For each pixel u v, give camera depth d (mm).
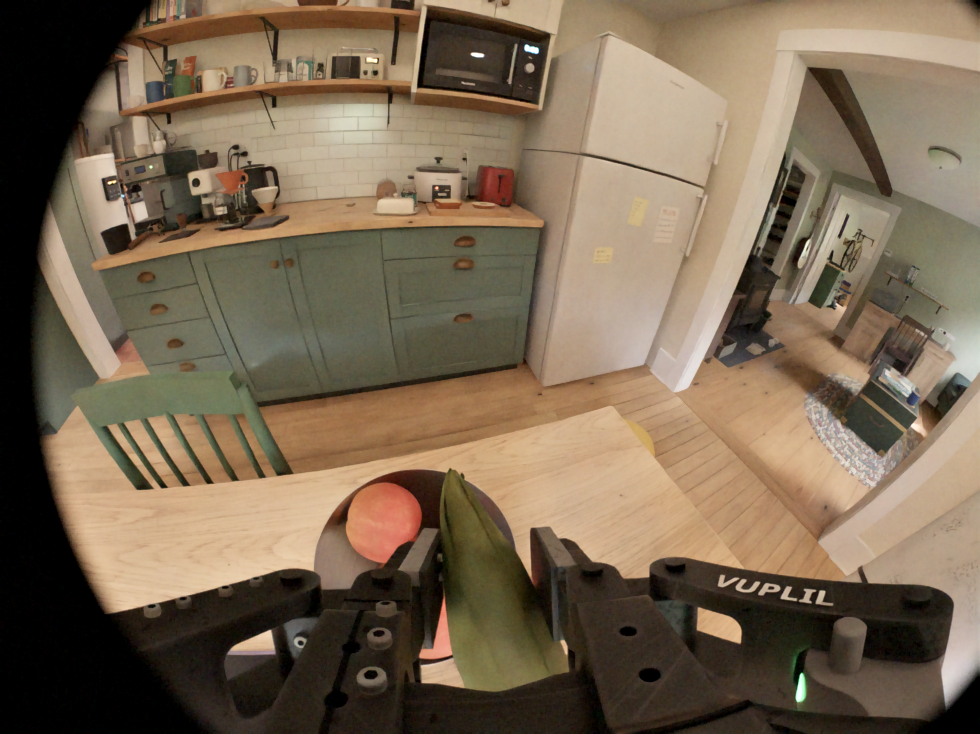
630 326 1717
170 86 471
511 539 269
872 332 2842
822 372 2517
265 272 843
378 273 1083
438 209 1100
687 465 1395
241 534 235
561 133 1162
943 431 602
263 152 936
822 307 4867
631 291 1562
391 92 1070
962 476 521
